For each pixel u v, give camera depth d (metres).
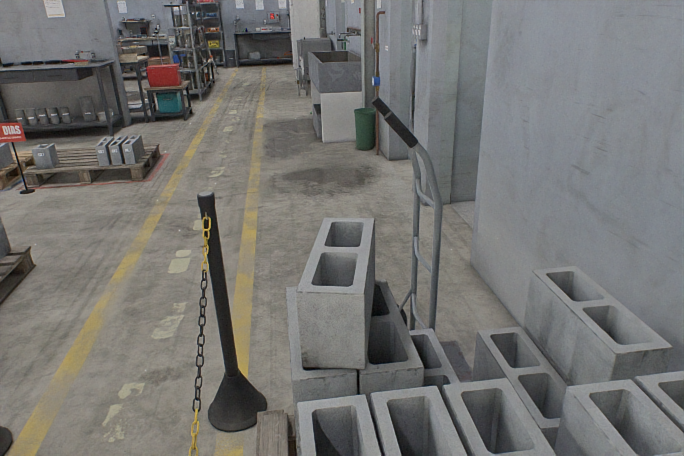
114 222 3.749
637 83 1.484
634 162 1.523
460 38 3.413
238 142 5.910
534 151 2.119
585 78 1.730
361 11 5.149
